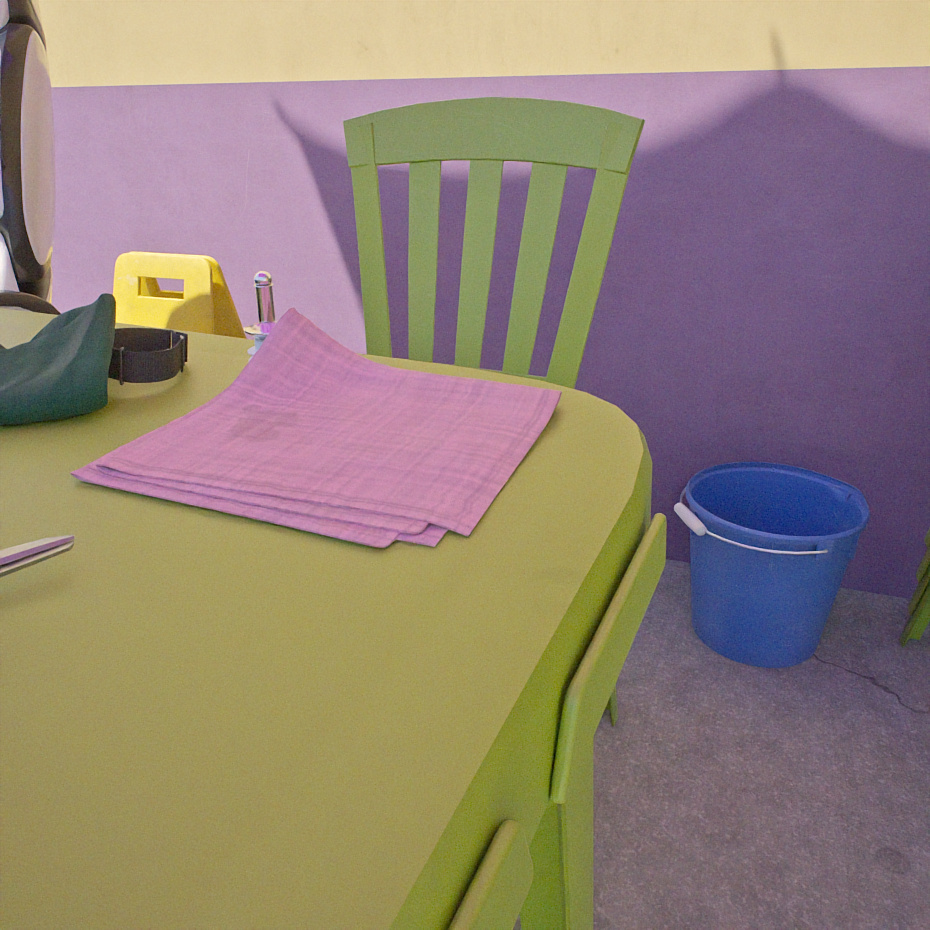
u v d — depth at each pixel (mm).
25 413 379
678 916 913
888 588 1501
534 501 309
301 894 154
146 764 185
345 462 331
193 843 165
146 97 1639
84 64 1659
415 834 167
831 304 1351
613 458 344
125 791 178
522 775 205
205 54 1561
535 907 581
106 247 1815
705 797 1070
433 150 1031
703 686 1274
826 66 1228
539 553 271
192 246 1736
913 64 1191
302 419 377
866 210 1282
